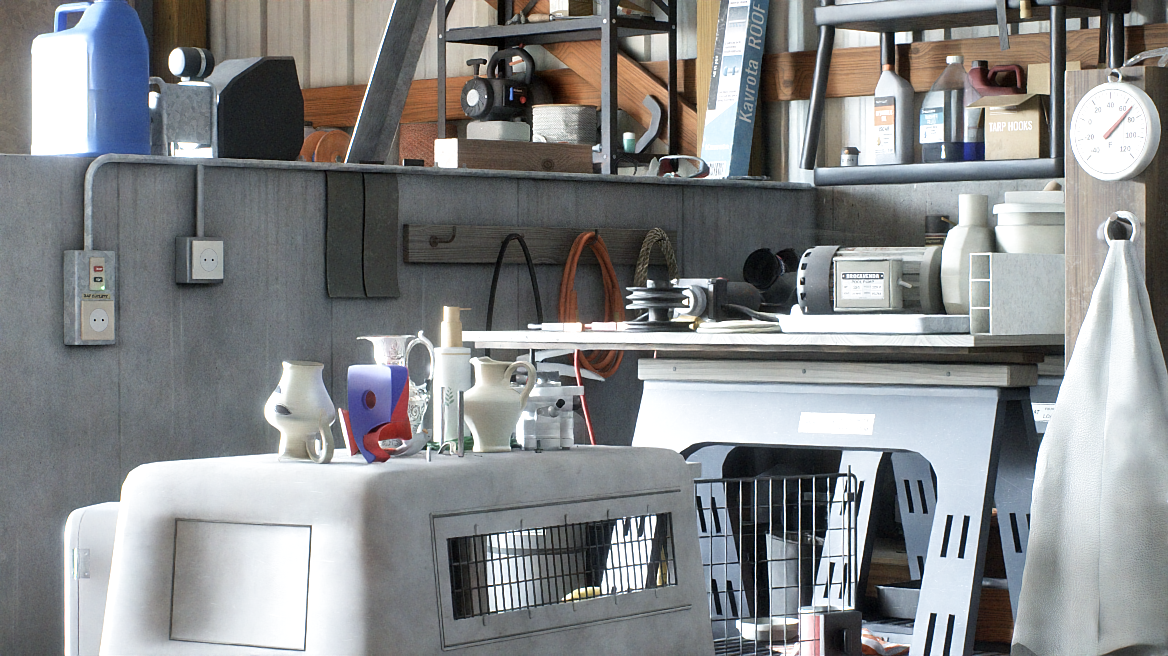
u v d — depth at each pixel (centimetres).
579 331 509.9
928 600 462.6
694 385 505.7
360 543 368.4
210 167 645.8
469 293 703.6
